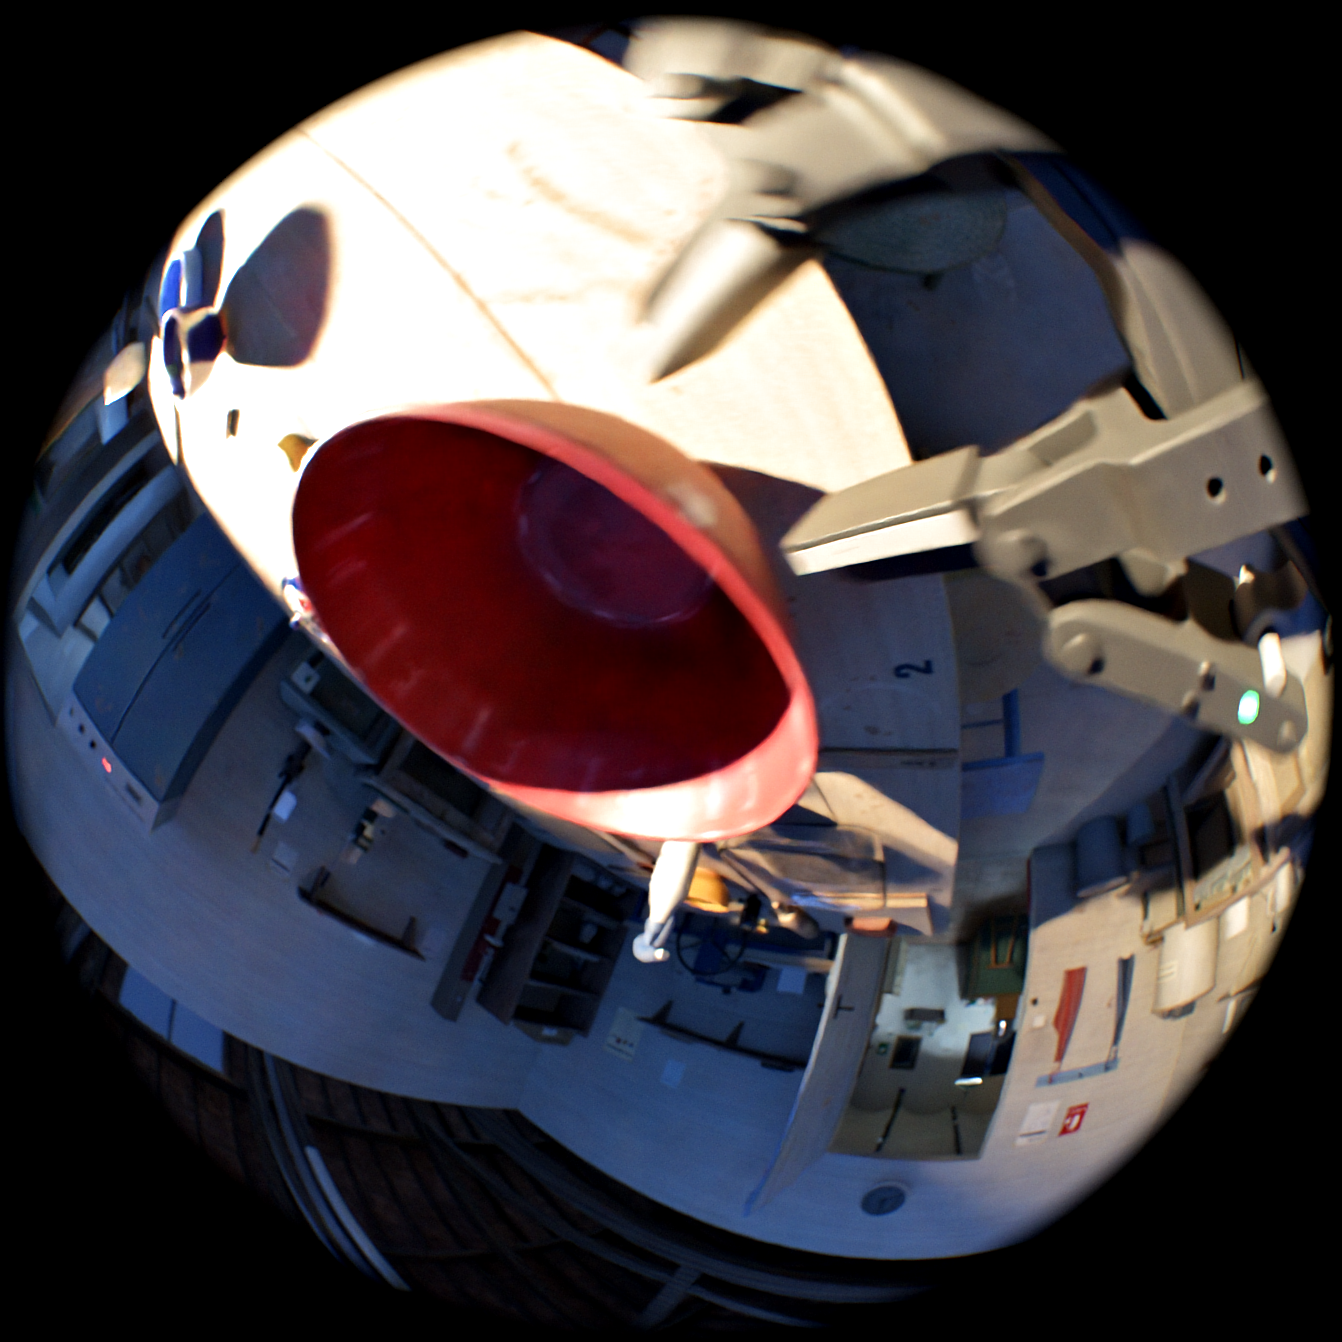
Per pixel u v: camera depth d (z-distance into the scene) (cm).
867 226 20.3
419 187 8.1
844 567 7.3
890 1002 447.3
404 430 12.6
